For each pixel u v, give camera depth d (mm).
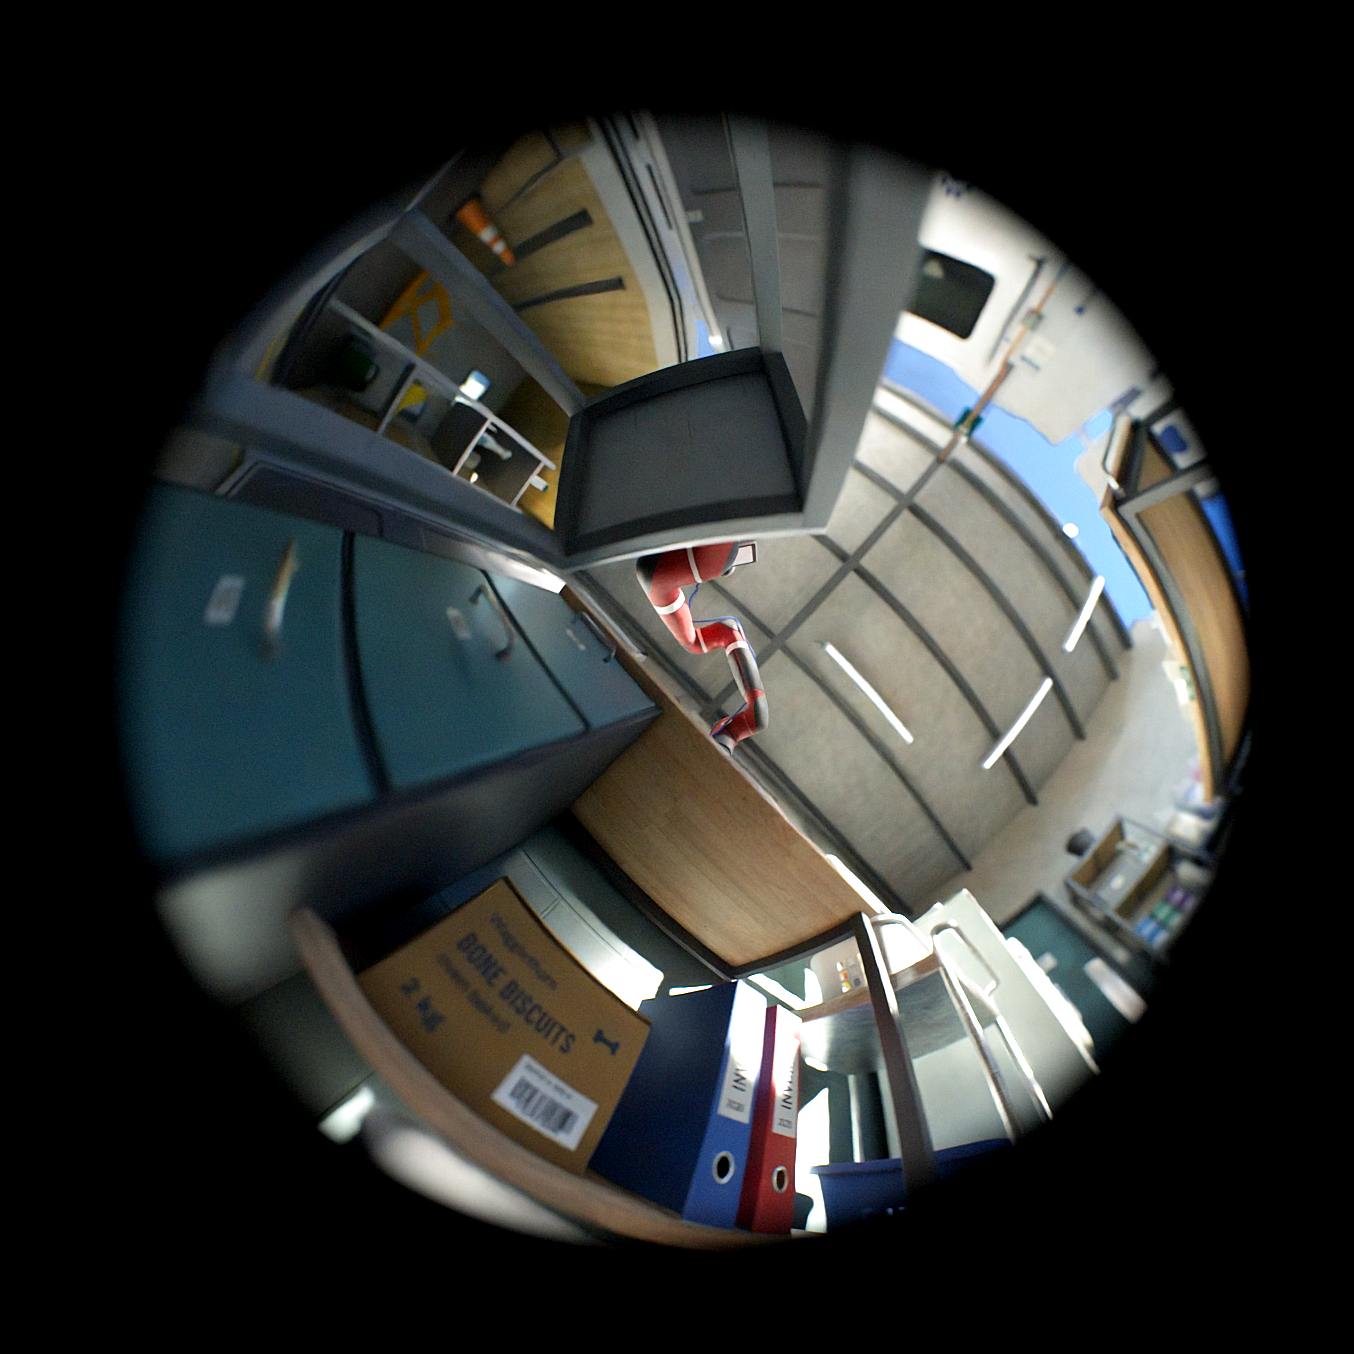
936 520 1803
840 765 2268
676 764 564
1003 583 1582
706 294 566
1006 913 952
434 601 255
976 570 1635
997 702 1675
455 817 170
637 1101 118
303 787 62
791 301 446
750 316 598
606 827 634
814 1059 296
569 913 467
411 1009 72
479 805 193
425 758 142
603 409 392
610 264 493
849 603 2195
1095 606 1032
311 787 66
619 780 612
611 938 474
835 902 451
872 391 99
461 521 234
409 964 100
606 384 1714
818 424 148
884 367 79
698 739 546
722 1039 181
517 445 1222
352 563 170
